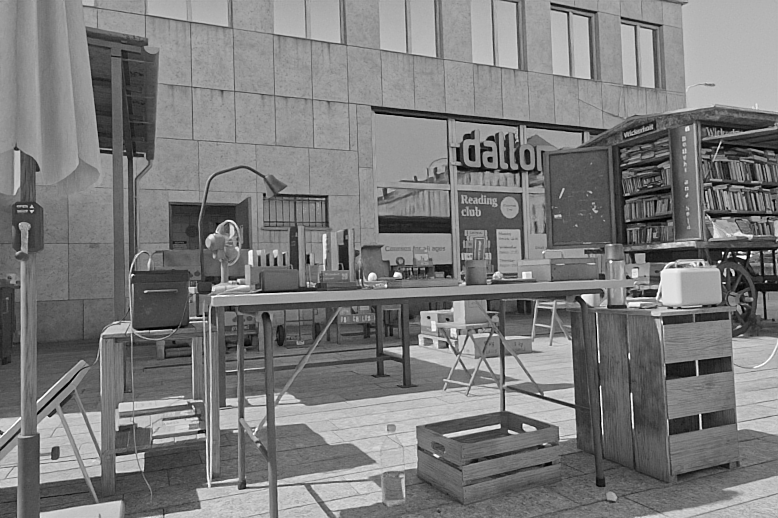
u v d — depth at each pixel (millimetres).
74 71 1629
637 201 6950
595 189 7215
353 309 7055
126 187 8847
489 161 11757
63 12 1583
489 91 11682
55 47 1576
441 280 1789
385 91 10727
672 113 6241
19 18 1522
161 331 2166
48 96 1571
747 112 6114
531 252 12199
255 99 9729
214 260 6665
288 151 9912
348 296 1622
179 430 2256
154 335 2193
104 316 8632
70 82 1571
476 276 1848
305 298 1571
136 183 7638
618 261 2259
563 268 2064
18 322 8190
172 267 6093
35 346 1602
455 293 1763
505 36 12121
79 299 8538
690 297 2105
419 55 11042
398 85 10844
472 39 11779
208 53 9454
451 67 11342
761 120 6248
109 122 6385
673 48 13914
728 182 6308
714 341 2135
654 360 2058
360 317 6889
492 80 11726
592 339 2341
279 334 6691
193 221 13118
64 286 8442
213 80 9463
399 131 11185
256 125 9712
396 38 11069
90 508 1806
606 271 2289
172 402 2738
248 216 8522
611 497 1868
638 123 6831
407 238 11027
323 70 10253
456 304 3697
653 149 6720
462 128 11775
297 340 7205
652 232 6755
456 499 1913
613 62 13101
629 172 7020
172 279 2226
